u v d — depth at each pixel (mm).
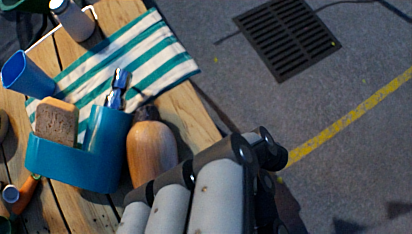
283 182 1067
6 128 436
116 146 338
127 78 357
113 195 384
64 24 400
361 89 1114
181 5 1349
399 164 1001
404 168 993
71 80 442
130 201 107
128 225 92
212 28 1288
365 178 1014
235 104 1177
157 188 98
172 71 416
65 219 393
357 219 975
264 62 1206
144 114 345
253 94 1178
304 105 1135
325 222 996
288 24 1241
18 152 426
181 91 411
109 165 334
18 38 1490
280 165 125
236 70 1216
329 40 1194
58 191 397
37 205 395
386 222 948
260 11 1279
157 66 424
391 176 995
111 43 448
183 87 412
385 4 1208
